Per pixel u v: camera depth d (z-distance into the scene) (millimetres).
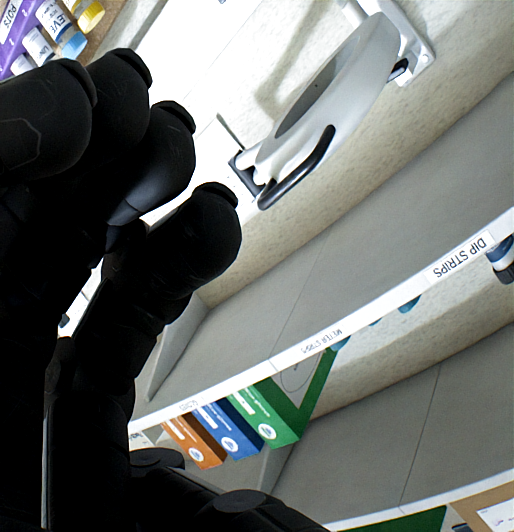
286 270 957
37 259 153
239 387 796
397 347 945
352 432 964
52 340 158
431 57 746
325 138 495
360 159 872
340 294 703
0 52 801
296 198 965
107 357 158
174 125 151
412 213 687
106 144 131
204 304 1181
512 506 616
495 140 612
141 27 1030
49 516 128
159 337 1318
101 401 152
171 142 148
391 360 961
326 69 653
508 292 788
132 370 161
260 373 760
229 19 862
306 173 488
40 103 108
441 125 779
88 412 148
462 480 636
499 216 498
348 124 507
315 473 955
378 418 929
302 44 866
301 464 1018
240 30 920
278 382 830
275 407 805
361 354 996
